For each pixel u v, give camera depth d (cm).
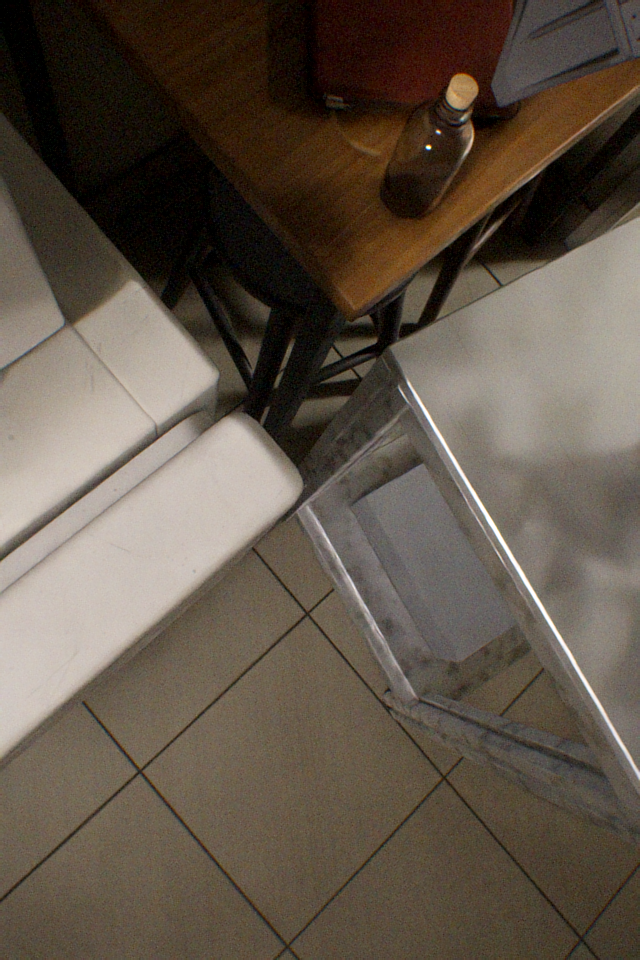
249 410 101.4
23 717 27.4
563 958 110.0
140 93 98.2
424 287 128.4
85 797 102.0
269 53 46.2
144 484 30.2
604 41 30.5
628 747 44.6
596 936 111.5
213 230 75.6
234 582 111.8
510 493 46.5
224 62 45.5
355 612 100.5
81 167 102.4
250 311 121.2
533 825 113.1
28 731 27.9
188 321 118.8
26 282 23.8
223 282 121.3
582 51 31.4
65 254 30.8
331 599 114.1
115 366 30.2
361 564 100.9
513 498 46.5
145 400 30.2
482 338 48.4
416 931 106.7
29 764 101.5
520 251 133.6
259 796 106.4
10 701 27.3
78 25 80.1
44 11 75.2
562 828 113.9
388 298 78.1
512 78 34.3
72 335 30.1
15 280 23.2
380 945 105.4
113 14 44.7
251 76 45.6
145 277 118.9
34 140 90.6
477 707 115.2
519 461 47.1
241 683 109.0
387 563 98.6
